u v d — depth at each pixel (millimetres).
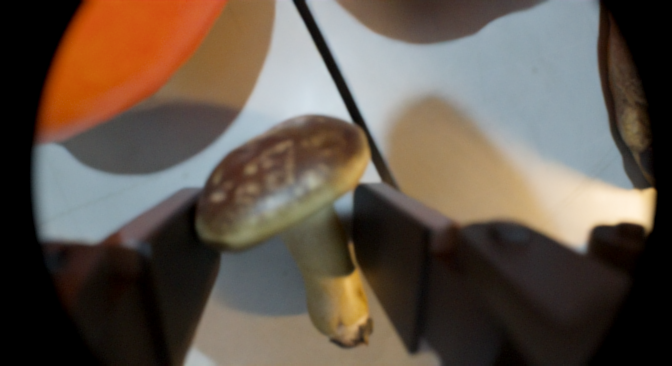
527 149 84
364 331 66
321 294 64
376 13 74
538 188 86
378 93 76
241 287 77
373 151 87
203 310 50
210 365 78
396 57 76
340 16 73
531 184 86
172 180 72
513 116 82
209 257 57
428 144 80
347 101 87
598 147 88
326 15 72
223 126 72
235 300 77
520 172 85
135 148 69
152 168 71
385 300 52
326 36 74
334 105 75
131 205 71
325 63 90
